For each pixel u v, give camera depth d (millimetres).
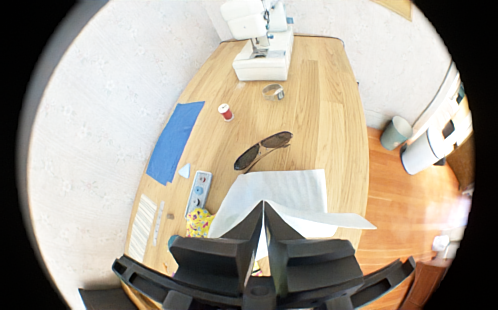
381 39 298
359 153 264
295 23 490
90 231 246
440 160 277
